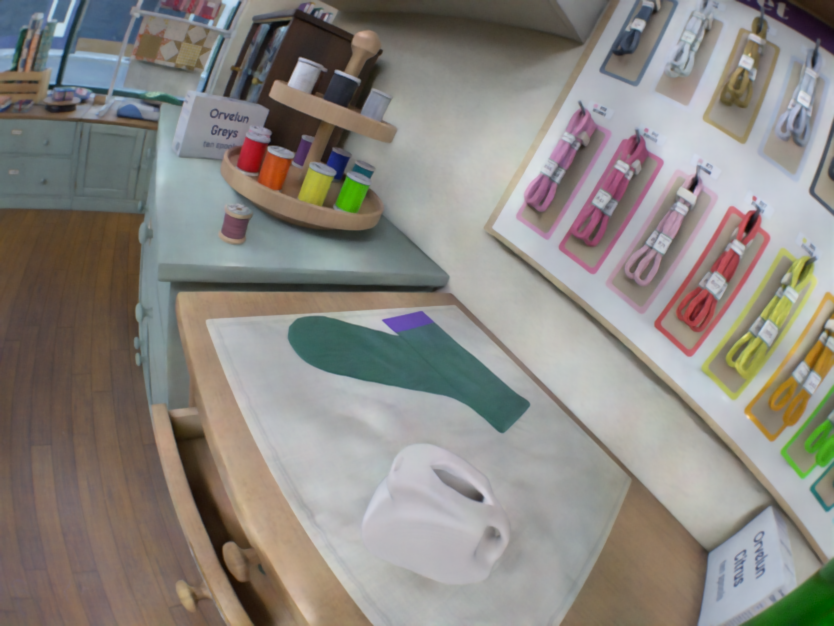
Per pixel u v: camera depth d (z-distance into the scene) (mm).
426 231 629
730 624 134
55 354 768
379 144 720
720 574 214
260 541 154
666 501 340
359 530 189
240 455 193
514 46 491
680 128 320
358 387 302
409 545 161
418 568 171
